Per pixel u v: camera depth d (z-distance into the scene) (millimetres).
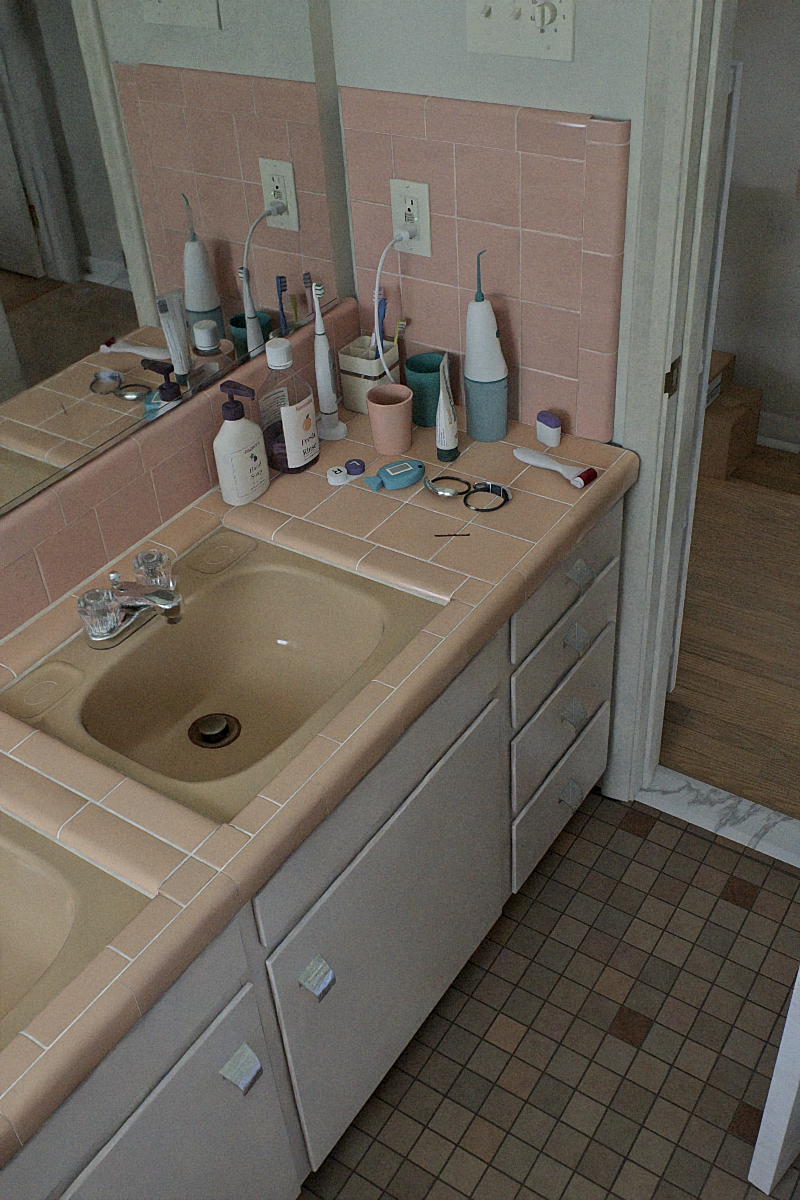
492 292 1816
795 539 2954
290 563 1674
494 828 1824
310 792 1303
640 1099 1820
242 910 1283
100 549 1650
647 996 1961
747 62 2816
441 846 1669
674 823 2252
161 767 1584
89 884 1237
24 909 1342
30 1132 1052
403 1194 1729
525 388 1880
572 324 1765
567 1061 1878
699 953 2020
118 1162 1209
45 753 1377
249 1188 1488
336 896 1439
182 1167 1326
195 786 1340
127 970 1131
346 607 1639
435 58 1678
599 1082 1847
